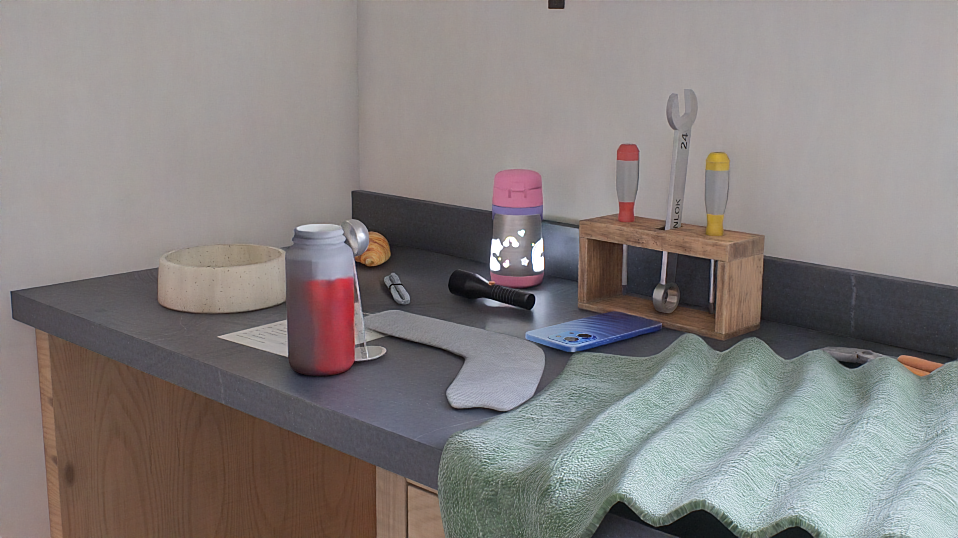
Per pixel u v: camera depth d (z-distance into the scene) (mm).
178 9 1782
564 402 1166
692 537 886
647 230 1482
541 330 1423
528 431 1088
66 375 1693
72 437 1714
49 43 1649
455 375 1281
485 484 1000
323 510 2075
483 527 995
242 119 1890
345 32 2011
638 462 918
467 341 1380
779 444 981
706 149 1567
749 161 1524
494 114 1829
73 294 1642
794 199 1486
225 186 1886
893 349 1390
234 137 1885
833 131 1436
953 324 1345
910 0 1347
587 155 1711
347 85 2030
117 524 1787
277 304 1582
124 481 1785
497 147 1834
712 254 1416
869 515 869
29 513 1730
